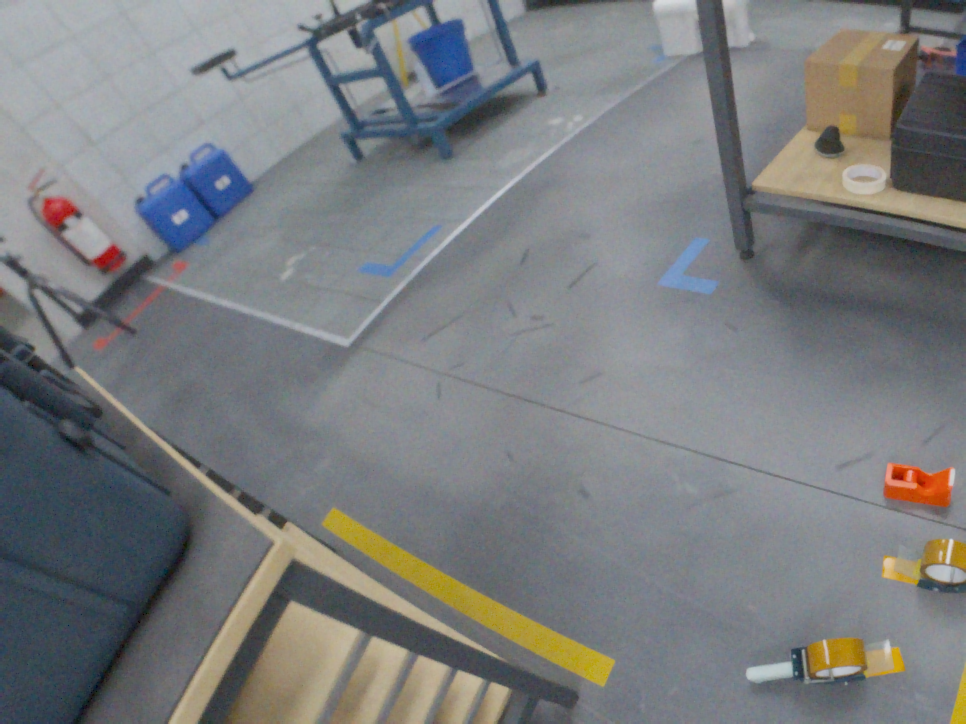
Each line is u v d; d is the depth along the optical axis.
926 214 1.153
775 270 1.334
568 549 0.924
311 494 0.956
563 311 1.258
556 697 0.720
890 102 1.254
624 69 2.234
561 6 3.261
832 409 1.102
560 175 1.645
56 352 1.276
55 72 0.956
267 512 0.710
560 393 1.116
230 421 1.066
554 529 0.943
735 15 2.194
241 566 0.270
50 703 0.170
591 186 1.590
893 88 1.225
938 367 1.168
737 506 0.982
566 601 0.871
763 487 1.004
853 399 1.116
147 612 0.242
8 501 0.148
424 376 1.146
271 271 1.452
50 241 1.136
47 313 1.187
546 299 1.285
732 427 1.074
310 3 1.850
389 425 1.064
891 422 1.088
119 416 0.342
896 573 0.920
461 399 1.106
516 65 1.976
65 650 0.180
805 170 1.247
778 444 1.055
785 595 0.896
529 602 0.866
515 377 1.141
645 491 0.993
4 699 0.144
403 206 1.614
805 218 1.204
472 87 1.862
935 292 1.300
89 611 0.196
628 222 1.464
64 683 0.179
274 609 0.295
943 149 1.075
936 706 0.803
